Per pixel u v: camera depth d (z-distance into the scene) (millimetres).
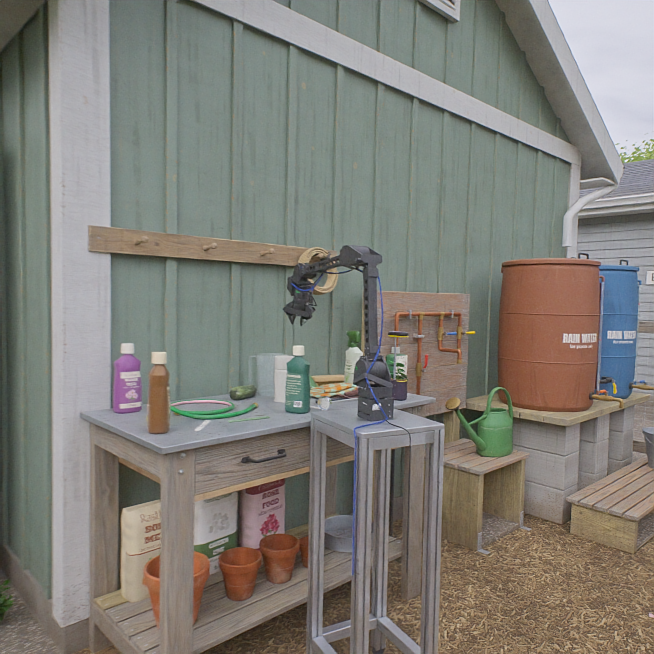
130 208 2065
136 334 2107
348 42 2740
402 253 3163
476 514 2852
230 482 1716
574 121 4343
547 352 3226
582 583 2560
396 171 3088
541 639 2129
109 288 2001
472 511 2868
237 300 2389
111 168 2009
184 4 2170
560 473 3219
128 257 2069
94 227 1941
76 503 1964
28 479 2296
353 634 1636
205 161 2268
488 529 3066
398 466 3244
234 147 2338
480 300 3756
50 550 2092
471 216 3593
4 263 2469
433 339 3159
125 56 2023
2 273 2465
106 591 2009
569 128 4425
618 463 3856
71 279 1910
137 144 2070
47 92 2000
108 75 1960
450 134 3416
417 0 3102
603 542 2979
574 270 3197
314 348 2737
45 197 2013
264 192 2479
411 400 2306
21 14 2050
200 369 2304
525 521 3262
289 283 2295
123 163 2038
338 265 1994
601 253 7508
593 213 7256
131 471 2123
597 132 4329
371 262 1801
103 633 2011
